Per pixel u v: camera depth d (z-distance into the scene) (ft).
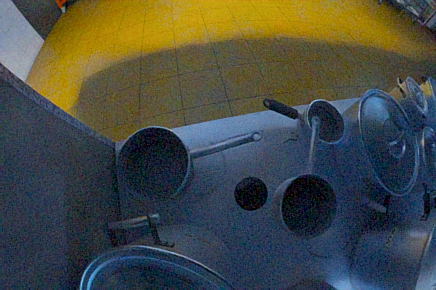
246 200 1.407
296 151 1.565
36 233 0.462
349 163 1.325
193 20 2.997
